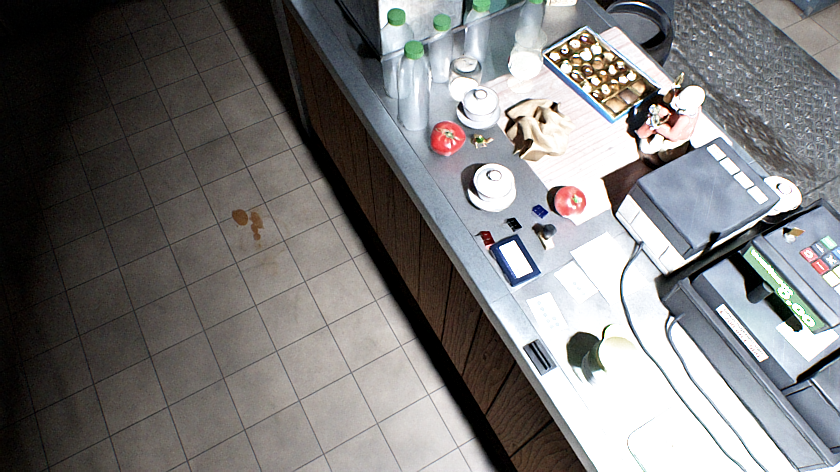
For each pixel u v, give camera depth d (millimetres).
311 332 2127
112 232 2308
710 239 1179
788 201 1328
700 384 1205
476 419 1991
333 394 2024
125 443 1939
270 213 2358
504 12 1678
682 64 2769
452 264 1457
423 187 1420
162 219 2338
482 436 1965
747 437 1157
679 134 1352
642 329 1259
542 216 1376
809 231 1213
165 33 2818
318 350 2096
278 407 2001
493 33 1667
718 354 1183
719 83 2716
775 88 2706
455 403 2015
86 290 2192
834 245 1198
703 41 2841
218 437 1952
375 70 1595
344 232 2322
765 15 2932
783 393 1084
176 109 2601
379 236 2180
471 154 1468
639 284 1306
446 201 1402
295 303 2179
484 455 1937
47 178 2422
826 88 2710
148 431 1958
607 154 1471
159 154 2486
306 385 2037
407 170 1443
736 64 2773
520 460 1723
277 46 2788
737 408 1183
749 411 1180
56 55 2742
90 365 2060
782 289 1031
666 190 1230
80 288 2195
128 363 2065
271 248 2284
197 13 2884
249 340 2110
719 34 2865
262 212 2360
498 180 1326
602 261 1331
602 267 1324
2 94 2627
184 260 2255
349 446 1945
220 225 2329
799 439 1077
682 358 1223
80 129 2542
